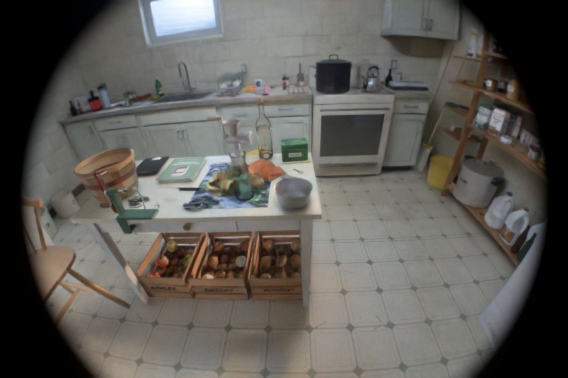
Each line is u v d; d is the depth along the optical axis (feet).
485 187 5.444
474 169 5.529
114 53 7.857
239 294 4.451
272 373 3.429
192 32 7.826
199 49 7.907
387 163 8.272
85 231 6.531
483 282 4.447
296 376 3.376
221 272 4.817
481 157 6.335
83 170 3.241
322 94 6.904
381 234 5.925
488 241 5.403
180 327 4.103
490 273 4.606
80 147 8.085
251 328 4.079
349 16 7.236
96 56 7.846
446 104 6.702
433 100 8.096
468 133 5.943
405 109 7.157
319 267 5.164
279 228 3.251
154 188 3.630
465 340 3.522
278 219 2.943
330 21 7.352
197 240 5.511
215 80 8.548
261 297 4.477
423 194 7.322
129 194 3.401
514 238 4.465
